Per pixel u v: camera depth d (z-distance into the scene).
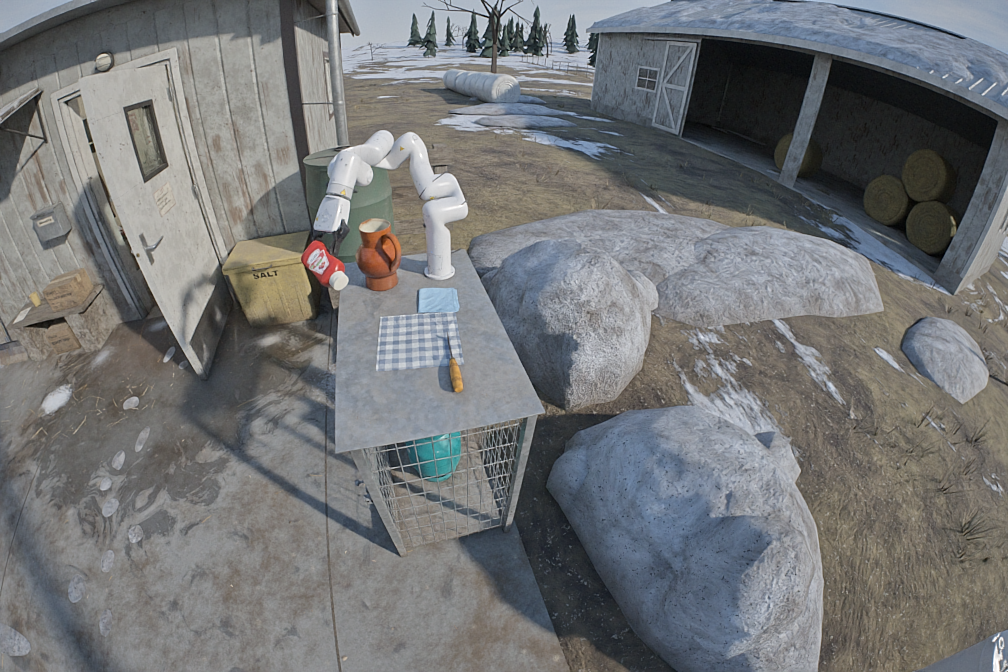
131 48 1.460
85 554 1.116
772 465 1.313
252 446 1.853
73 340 2.196
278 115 2.159
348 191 0.987
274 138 2.245
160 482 1.566
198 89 1.839
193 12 1.513
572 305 2.144
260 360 2.386
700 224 4.525
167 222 1.841
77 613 0.868
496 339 1.215
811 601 0.956
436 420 0.952
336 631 1.195
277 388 2.206
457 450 1.654
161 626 1.008
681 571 1.136
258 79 1.961
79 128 1.649
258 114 2.104
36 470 1.348
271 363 2.373
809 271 3.458
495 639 1.234
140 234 1.539
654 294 2.711
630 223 4.248
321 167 1.950
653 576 1.216
